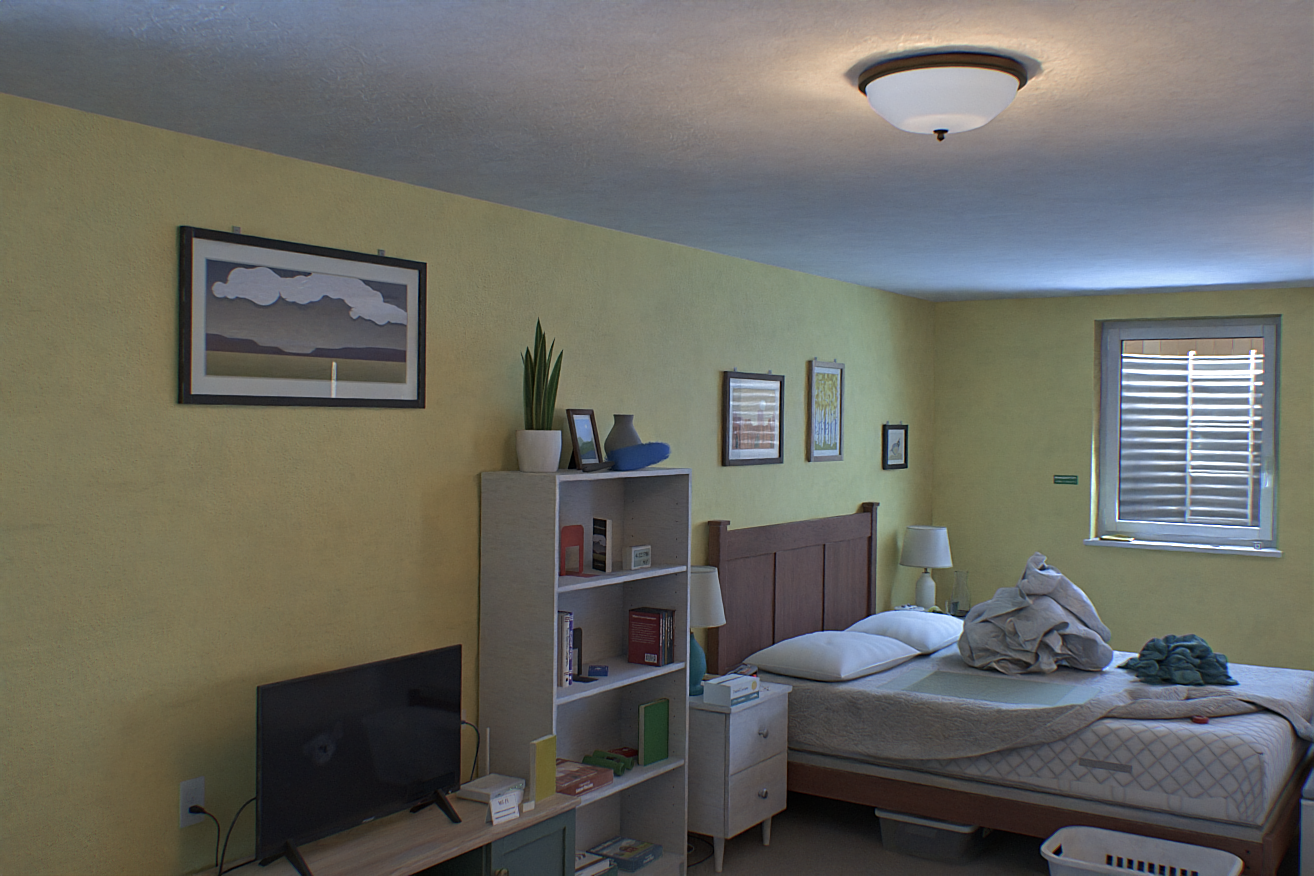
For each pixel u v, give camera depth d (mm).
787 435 5929
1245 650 6553
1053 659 5397
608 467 4635
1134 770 4435
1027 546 7162
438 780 3651
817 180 3714
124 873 3084
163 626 3165
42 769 2905
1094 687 5146
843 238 4897
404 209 3837
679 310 5131
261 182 3393
